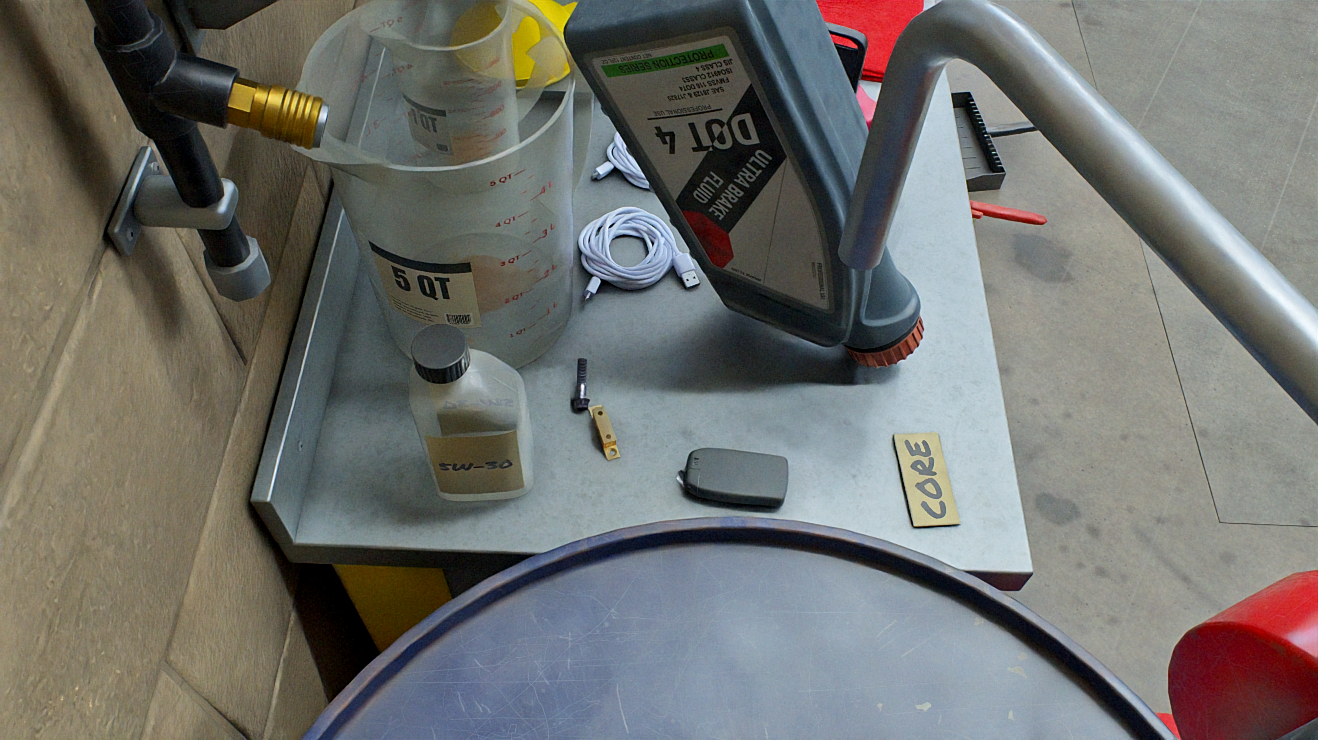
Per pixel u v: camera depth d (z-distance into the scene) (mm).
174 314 620
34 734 493
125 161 555
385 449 841
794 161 708
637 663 644
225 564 712
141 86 477
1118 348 2033
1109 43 2521
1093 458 1898
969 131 2338
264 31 741
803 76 673
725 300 864
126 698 581
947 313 934
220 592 706
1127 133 391
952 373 899
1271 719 387
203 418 667
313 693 919
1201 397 1978
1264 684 386
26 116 466
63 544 511
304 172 847
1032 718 634
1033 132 2347
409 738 616
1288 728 381
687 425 863
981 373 900
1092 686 642
